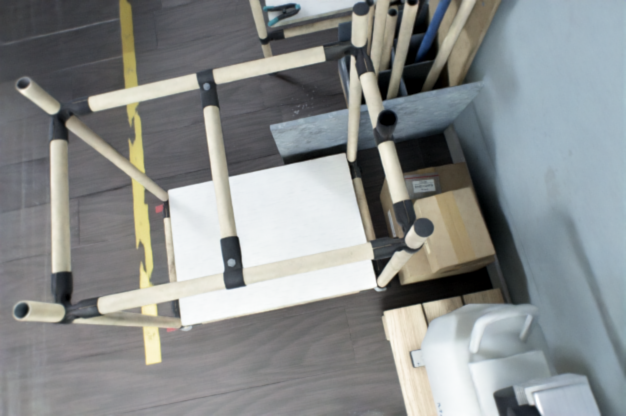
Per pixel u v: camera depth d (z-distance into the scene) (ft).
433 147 4.972
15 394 4.557
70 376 4.563
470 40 3.686
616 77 2.263
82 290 4.822
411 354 3.959
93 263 4.902
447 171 4.227
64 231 2.543
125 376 4.518
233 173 5.080
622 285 2.550
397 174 2.457
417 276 4.011
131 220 5.015
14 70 5.769
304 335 4.492
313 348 4.448
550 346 3.582
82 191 5.173
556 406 2.099
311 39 5.526
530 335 2.753
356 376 4.338
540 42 2.854
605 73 2.334
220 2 5.814
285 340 4.493
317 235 4.235
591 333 2.963
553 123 2.897
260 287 4.135
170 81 2.759
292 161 4.915
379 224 4.765
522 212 3.588
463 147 4.599
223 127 5.265
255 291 4.128
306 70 5.400
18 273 4.941
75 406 4.472
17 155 5.389
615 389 2.831
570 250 3.006
